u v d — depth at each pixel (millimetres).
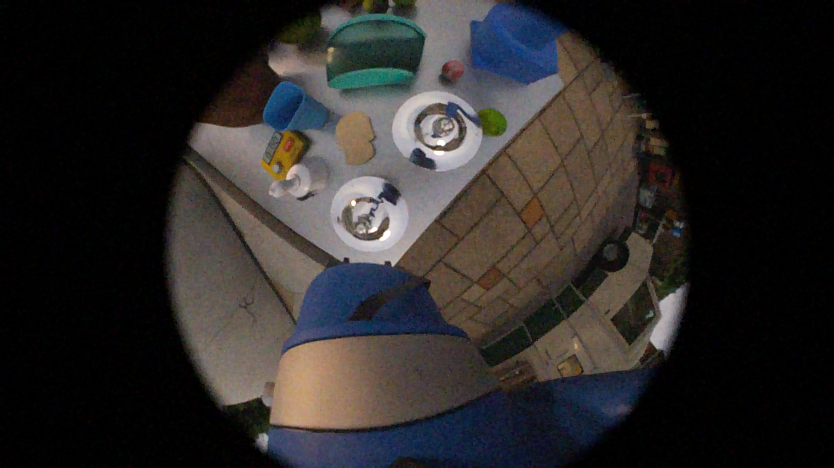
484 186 1281
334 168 231
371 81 144
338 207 208
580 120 841
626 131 741
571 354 1594
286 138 156
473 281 1889
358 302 51
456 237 1524
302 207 255
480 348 3374
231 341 141
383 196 210
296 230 278
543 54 77
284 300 394
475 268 1770
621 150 952
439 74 158
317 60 98
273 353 278
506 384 3515
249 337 200
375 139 218
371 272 70
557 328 2142
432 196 288
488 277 1886
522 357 2376
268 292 325
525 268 1920
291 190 180
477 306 2200
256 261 291
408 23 67
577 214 1558
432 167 199
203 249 118
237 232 228
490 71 150
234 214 208
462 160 197
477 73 156
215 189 150
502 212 1434
